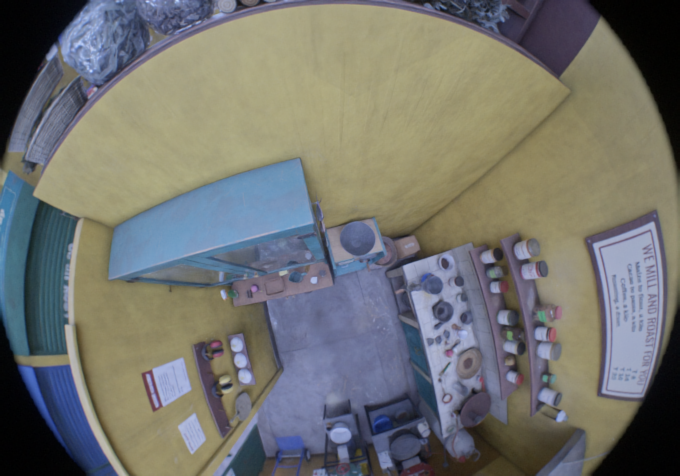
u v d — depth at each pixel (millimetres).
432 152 689
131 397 304
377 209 1222
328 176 712
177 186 474
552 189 562
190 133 331
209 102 282
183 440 397
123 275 416
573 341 442
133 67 149
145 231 467
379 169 747
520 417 669
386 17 195
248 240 474
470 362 1244
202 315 998
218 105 299
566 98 307
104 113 151
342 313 2200
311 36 220
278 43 219
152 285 663
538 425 471
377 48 263
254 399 1155
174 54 154
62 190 180
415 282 1479
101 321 326
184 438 410
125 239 455
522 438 552
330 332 2124
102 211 369
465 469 740
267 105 347
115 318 398
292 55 250
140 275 493
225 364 1030
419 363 1682
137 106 196
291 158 554
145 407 337
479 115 483
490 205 1034
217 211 491
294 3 186
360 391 1884
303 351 2039
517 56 227
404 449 1092
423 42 247
